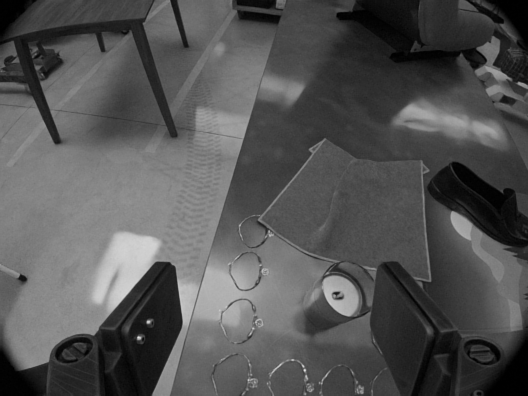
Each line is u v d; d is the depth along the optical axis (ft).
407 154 2.205
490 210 1.708
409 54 3.112
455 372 0.165
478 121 2.600
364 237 1.722
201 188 4.880
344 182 1.907
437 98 2.755
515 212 1.652
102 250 4.073
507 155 2.339
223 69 7.136
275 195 1.869
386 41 3.421
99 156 5.139
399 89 2.772
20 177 4.716
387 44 3.400
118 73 6.786
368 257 1.644
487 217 1.733
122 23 3.466
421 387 0.209
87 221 4.331
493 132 2.522
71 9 3.631
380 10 3.196
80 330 3.384
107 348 0.211
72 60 7.109
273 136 2.203
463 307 1.488
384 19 3.261
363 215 1.816
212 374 1.234
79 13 3.524
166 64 7.128
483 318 1.450
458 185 1.746
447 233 1.782
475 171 2.166
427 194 1.967
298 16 3.666
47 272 3.779
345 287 1.297
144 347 0.239
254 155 2.069
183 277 3.949
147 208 4.564
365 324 1.422
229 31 8.485
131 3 3.736
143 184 4.838
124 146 5.329
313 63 2.916
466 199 1.767
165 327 0.291
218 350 1.305
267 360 1.295
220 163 5.250
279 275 1.551
